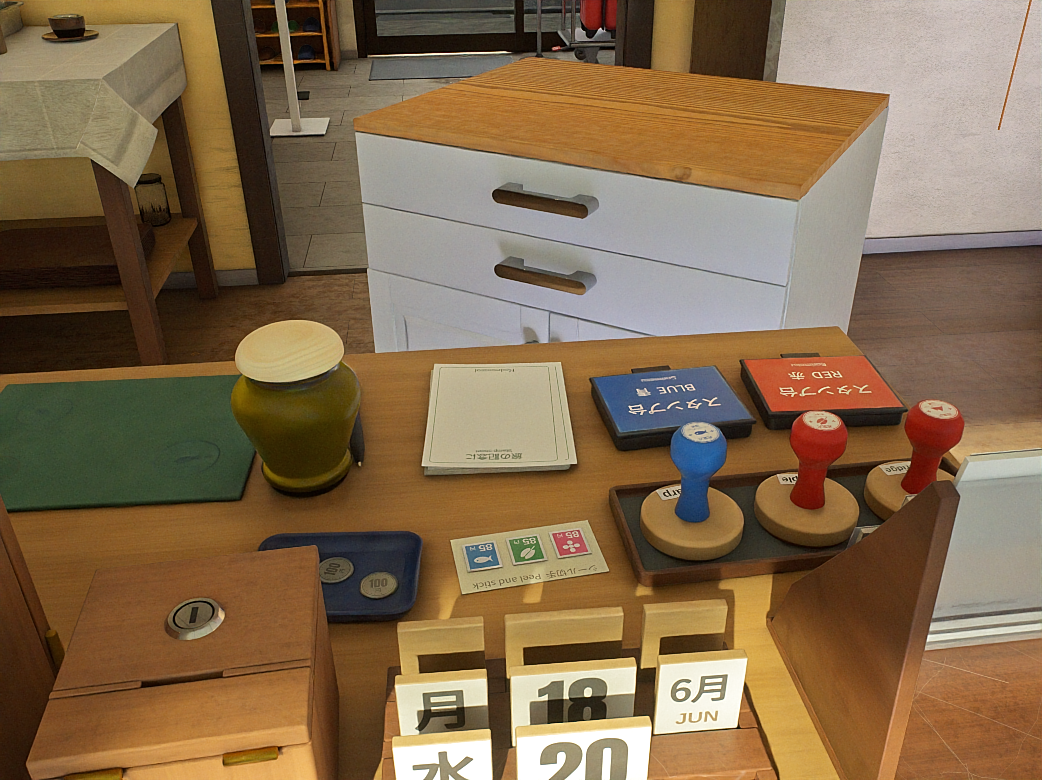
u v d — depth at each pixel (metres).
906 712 0.374
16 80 1.852
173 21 2.491
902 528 0.354
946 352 2.469
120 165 1.909
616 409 0.686
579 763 0.383
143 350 2.206
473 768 0.379
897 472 0.608
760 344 0.809
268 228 2.794
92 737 0.340
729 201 1.290
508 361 0.785
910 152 2.916
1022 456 0.328
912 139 2.895
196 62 2.549
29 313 2.160
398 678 0.399
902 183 2.966
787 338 0.818
